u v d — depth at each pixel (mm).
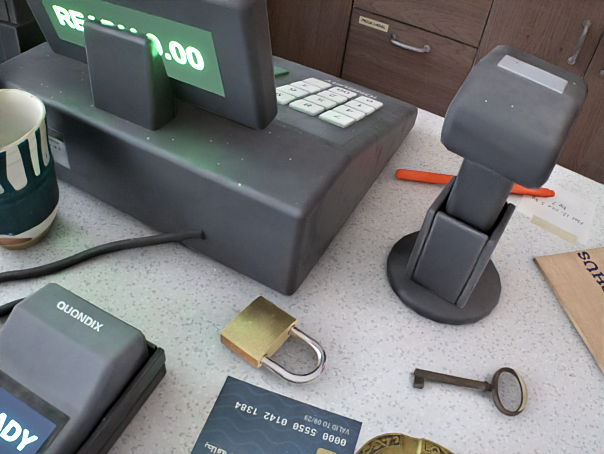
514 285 387
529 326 360
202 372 309
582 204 470
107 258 363
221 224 332
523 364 336
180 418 286
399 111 465
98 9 295
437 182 461
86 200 402
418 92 1572
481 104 266
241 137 338
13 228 327
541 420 306
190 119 347
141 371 274
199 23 263
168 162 321
